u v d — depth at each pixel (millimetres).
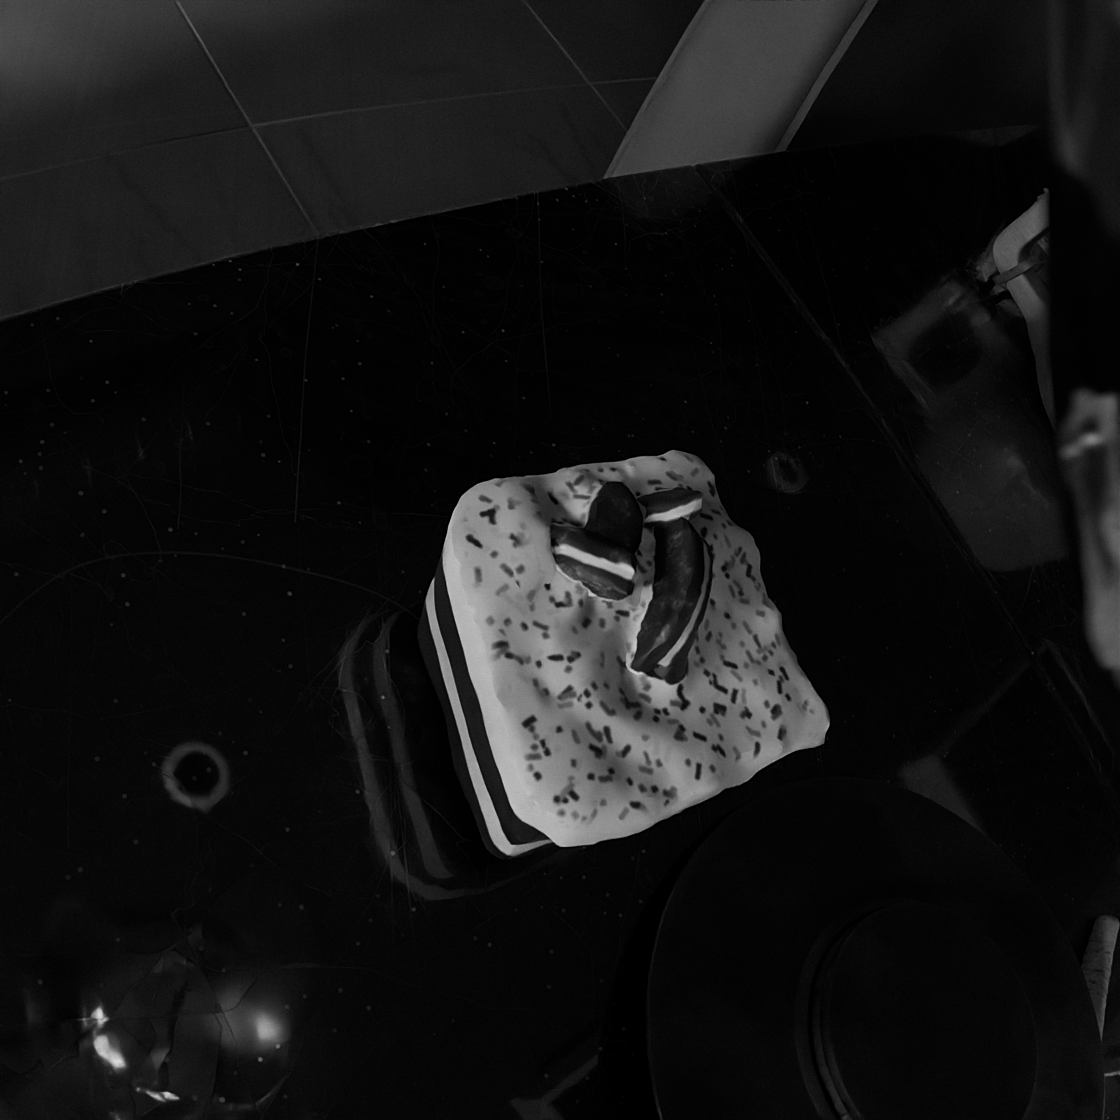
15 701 196
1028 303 430
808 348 359
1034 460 399
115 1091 173
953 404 388
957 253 443
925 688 315
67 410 227
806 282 376
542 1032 216
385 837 220
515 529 216
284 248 275
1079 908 307
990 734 320
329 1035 196
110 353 238
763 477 320
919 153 470
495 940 221
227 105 1259
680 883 242
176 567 224
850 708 297
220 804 207
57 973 178
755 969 234
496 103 1493
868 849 269
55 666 203
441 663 227
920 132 613
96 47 1203
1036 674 344
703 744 217
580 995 224
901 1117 214
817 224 397
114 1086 173
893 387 373
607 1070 219
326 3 1431
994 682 331
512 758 197
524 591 211
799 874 256
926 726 308
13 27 1155
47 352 230
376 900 213
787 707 232
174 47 1262
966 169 488
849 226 408
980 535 361
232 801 209
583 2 1731
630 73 1689
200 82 1255
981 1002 242
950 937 251
